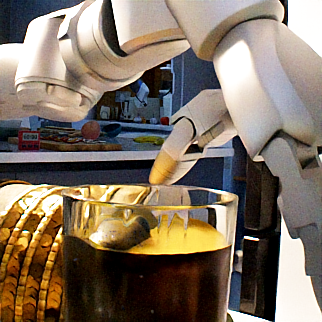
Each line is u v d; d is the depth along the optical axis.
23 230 0.420
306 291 0.602
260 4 0.432
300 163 0.385
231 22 0.429
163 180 0.485
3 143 2.694
